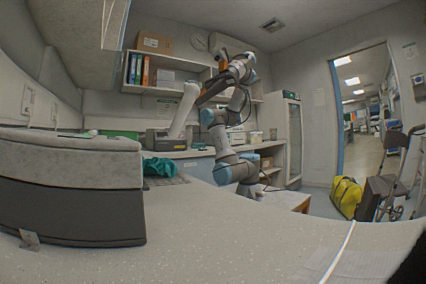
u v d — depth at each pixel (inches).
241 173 22.12
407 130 27.63
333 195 51.31
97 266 4.14
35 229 4.05
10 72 8.43
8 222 3.17
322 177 74.65
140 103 70.52
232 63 20.21
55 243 4.38
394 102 84.10
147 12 78.60
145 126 68.41
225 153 23.35
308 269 3.07
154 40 66.75
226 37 91.66
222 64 19.62
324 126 80.40
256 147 66.67
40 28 13.80
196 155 52.76
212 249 6.52
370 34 49.81
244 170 22.54
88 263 4.13
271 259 4.77
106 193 6.55
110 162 6.98
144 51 63.42
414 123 23.26
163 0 70.35
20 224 3.62
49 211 4.86
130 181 7.23
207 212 11.37
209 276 4.36
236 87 27.77
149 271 4.61
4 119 7.88
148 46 65.03
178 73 82.07
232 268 4.75
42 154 5.43
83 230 5.44
